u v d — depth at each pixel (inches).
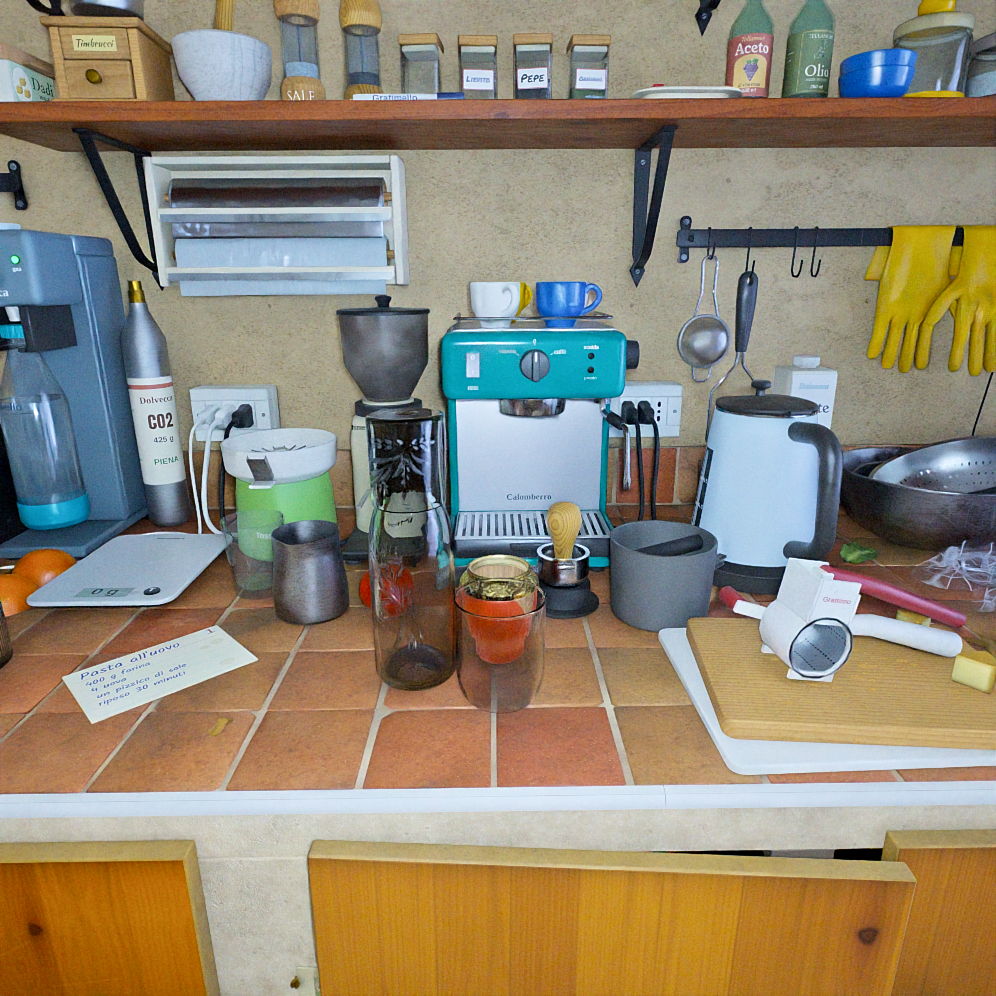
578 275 42.15
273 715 23.88
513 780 20.71
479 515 38.07
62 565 34.76
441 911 20.10
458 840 20.62
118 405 40.39
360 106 32.25
